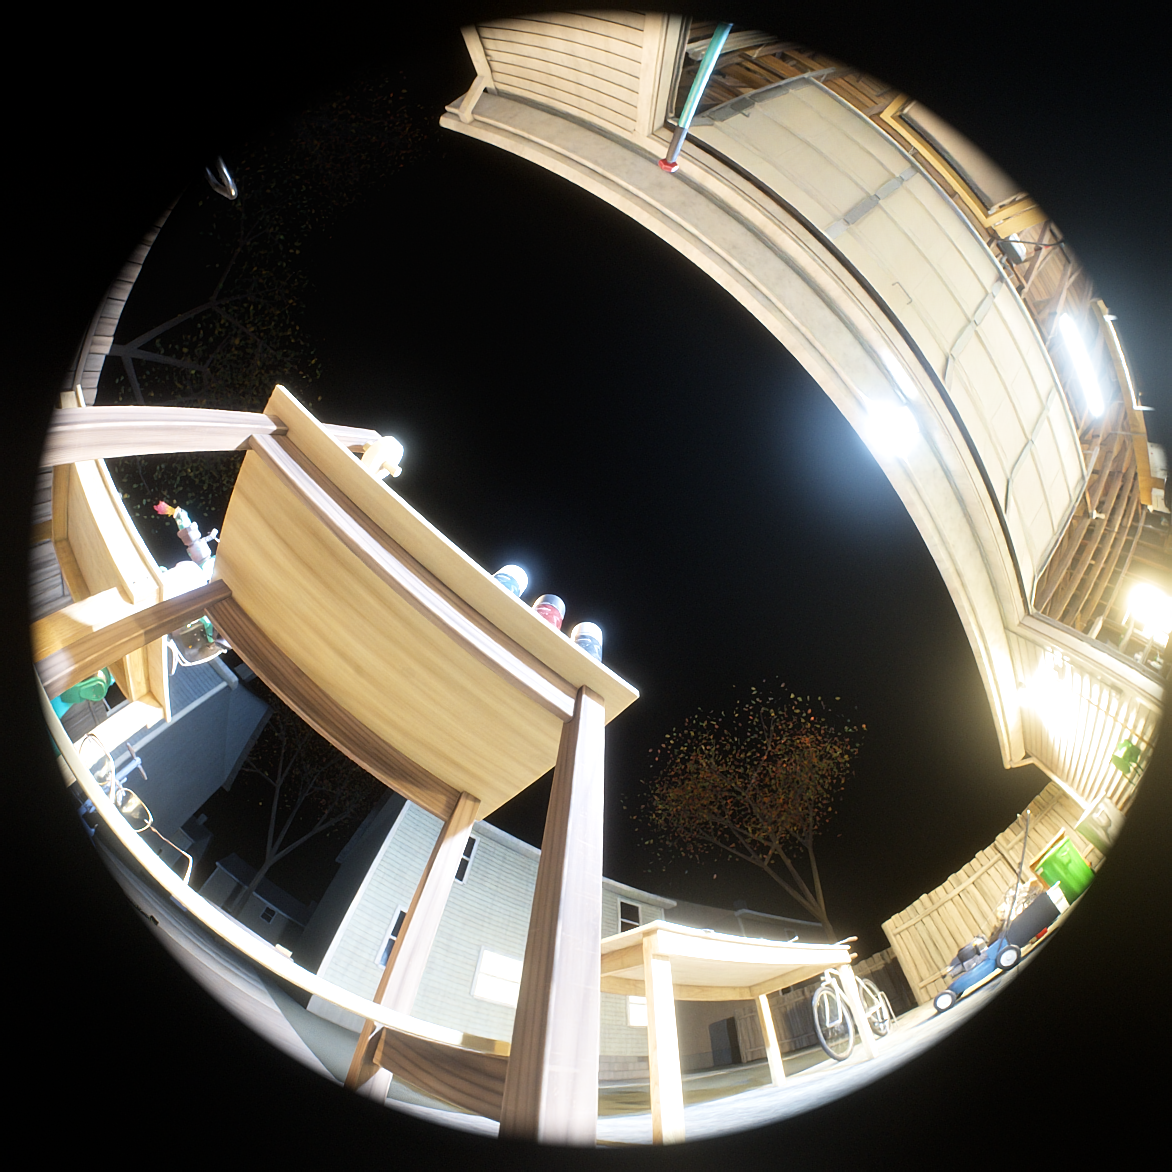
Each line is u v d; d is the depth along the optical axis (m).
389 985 0.230
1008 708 2.532
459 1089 0.080
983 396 1.613
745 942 0.944
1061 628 1.557
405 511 0.450
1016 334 1.391
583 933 0.192
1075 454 1.627
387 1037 0.153
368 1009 0.091
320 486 0.403
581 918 0.203
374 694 0.544
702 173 1.208
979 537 1.923
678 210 1.428
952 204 1.042
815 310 1.590
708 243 1.514
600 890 0.237
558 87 0.890
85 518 0.448
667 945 0.797
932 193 1.087
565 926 0.190
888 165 1.050
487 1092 0.076
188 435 0.241
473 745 0.569
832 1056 0.680
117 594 0.400
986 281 1.288
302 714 0.479
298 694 0.496
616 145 1.258
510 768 0.583
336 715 0.531
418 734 0.567
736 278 1.601
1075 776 1.664
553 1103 0.061
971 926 2.078
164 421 0.198
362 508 0.448
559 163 1.350
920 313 1.464
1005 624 2.168
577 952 0.174
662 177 1.345
